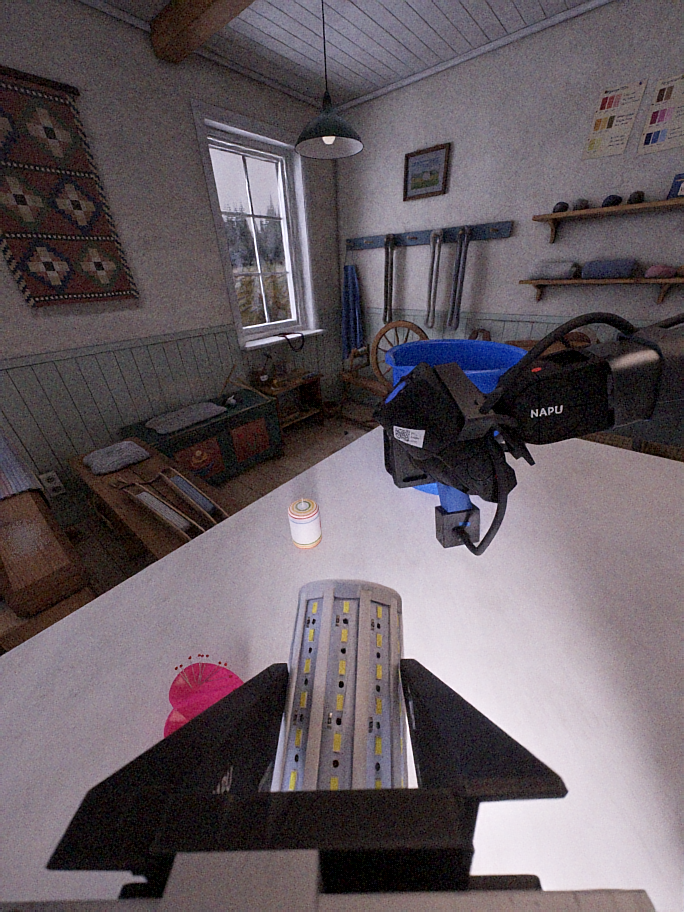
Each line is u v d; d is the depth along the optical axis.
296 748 0.129
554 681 0.365
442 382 0.283
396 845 0.050
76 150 1.542
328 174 2.669
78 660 0.404
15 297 1.538
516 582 0.479
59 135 1.487
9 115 1.366
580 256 1.974
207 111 1.890
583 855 0.258
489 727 0.081
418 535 0.570
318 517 0.534
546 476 0.712
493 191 2.111
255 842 0.052
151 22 1.586
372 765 0.123
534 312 2.239
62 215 1.570
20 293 1.546
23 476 0.771
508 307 2.325
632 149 1.682
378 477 0.732
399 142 2.336
